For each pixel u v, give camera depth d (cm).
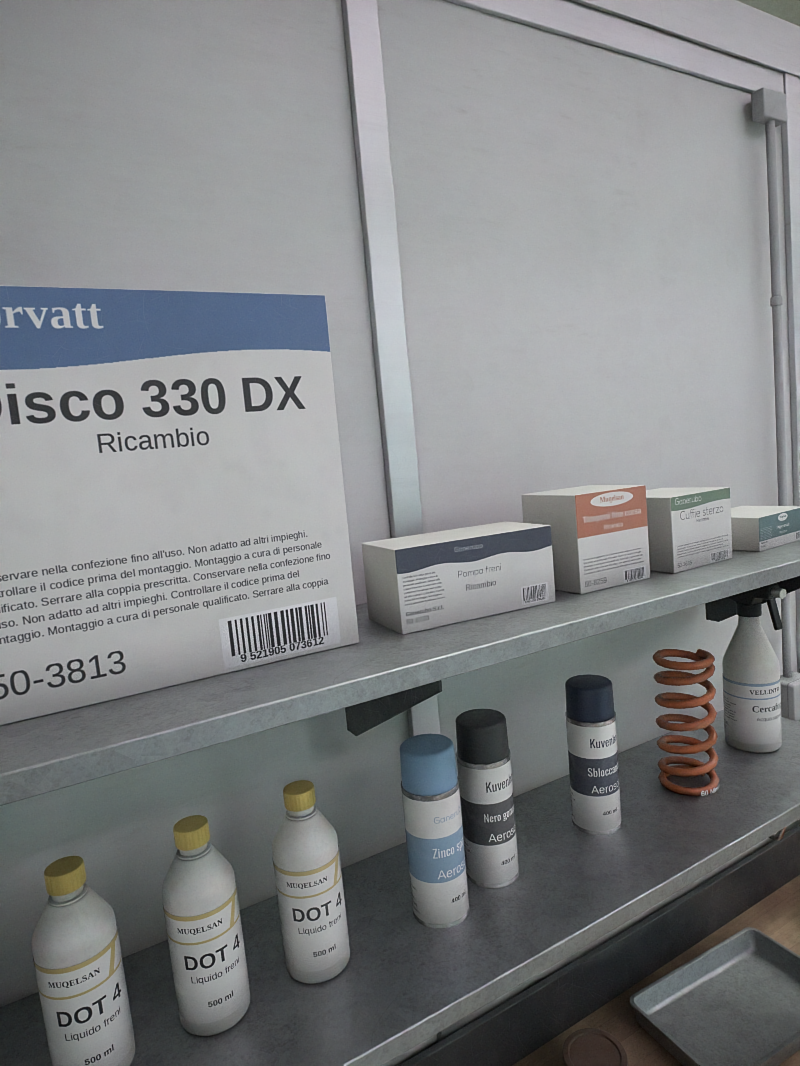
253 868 83.3
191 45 74.7
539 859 85.4
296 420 64.1
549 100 100.1
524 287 99.5
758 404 128.8
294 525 64.6
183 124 74.7
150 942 77.5
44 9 67.5
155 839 77.2
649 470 114.7
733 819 90.0
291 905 67.3
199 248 76.3
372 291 86.1
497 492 98.9
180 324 58.6
